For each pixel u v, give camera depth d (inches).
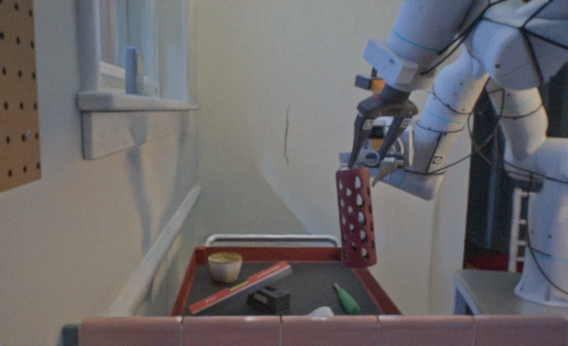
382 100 33.85
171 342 21.38
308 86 76.70
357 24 75.73
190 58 67.98
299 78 76.46
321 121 77.57
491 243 180.94
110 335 21.19
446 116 46.39
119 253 30.92
